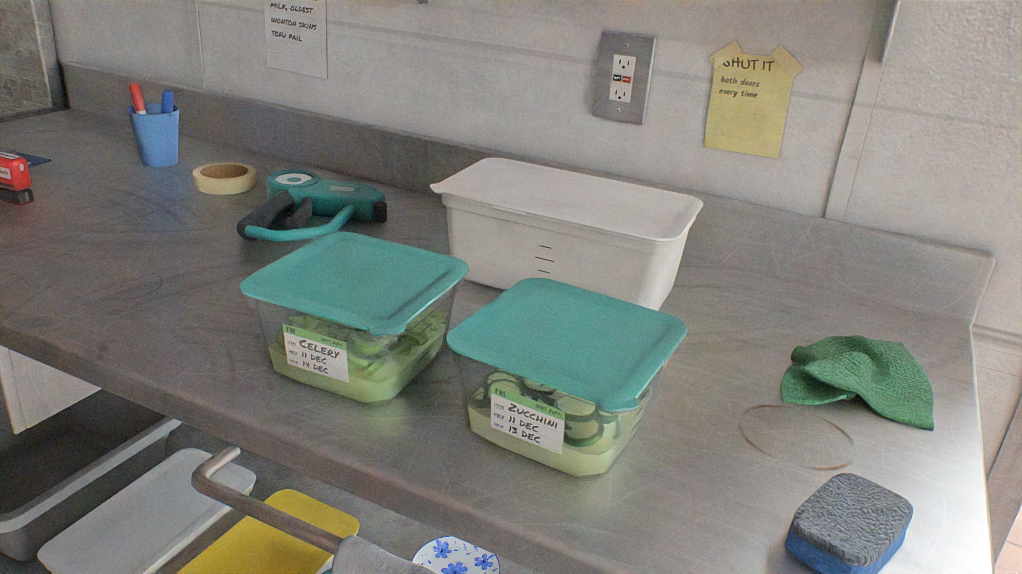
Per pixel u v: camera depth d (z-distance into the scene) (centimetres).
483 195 102.9
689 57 114.7
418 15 131.6
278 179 129.4
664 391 87.6
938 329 106.4
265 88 151.7
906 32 101.6
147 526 133.2
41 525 138.7
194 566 125.8
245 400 80.5
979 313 109.9
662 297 103.6
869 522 65.7
